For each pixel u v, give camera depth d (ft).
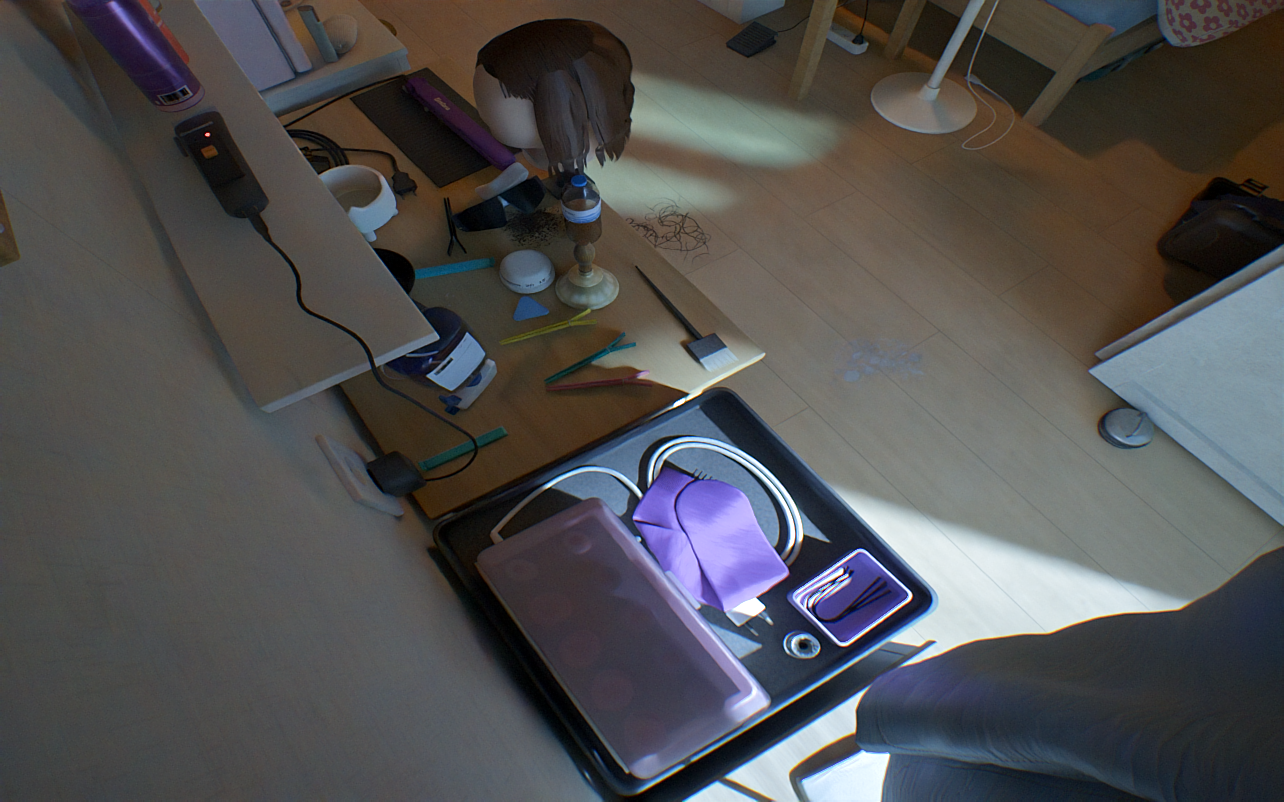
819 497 2.658
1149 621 1.066
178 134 2.299
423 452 3.044
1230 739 0.690
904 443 5.203
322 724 0.962
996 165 6.828
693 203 6.748
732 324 3.355
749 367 5.687
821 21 6.452
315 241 2.100
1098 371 5.275
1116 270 6.006
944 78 7.541
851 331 5.826
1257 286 3.815
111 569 0.802
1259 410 4.286
